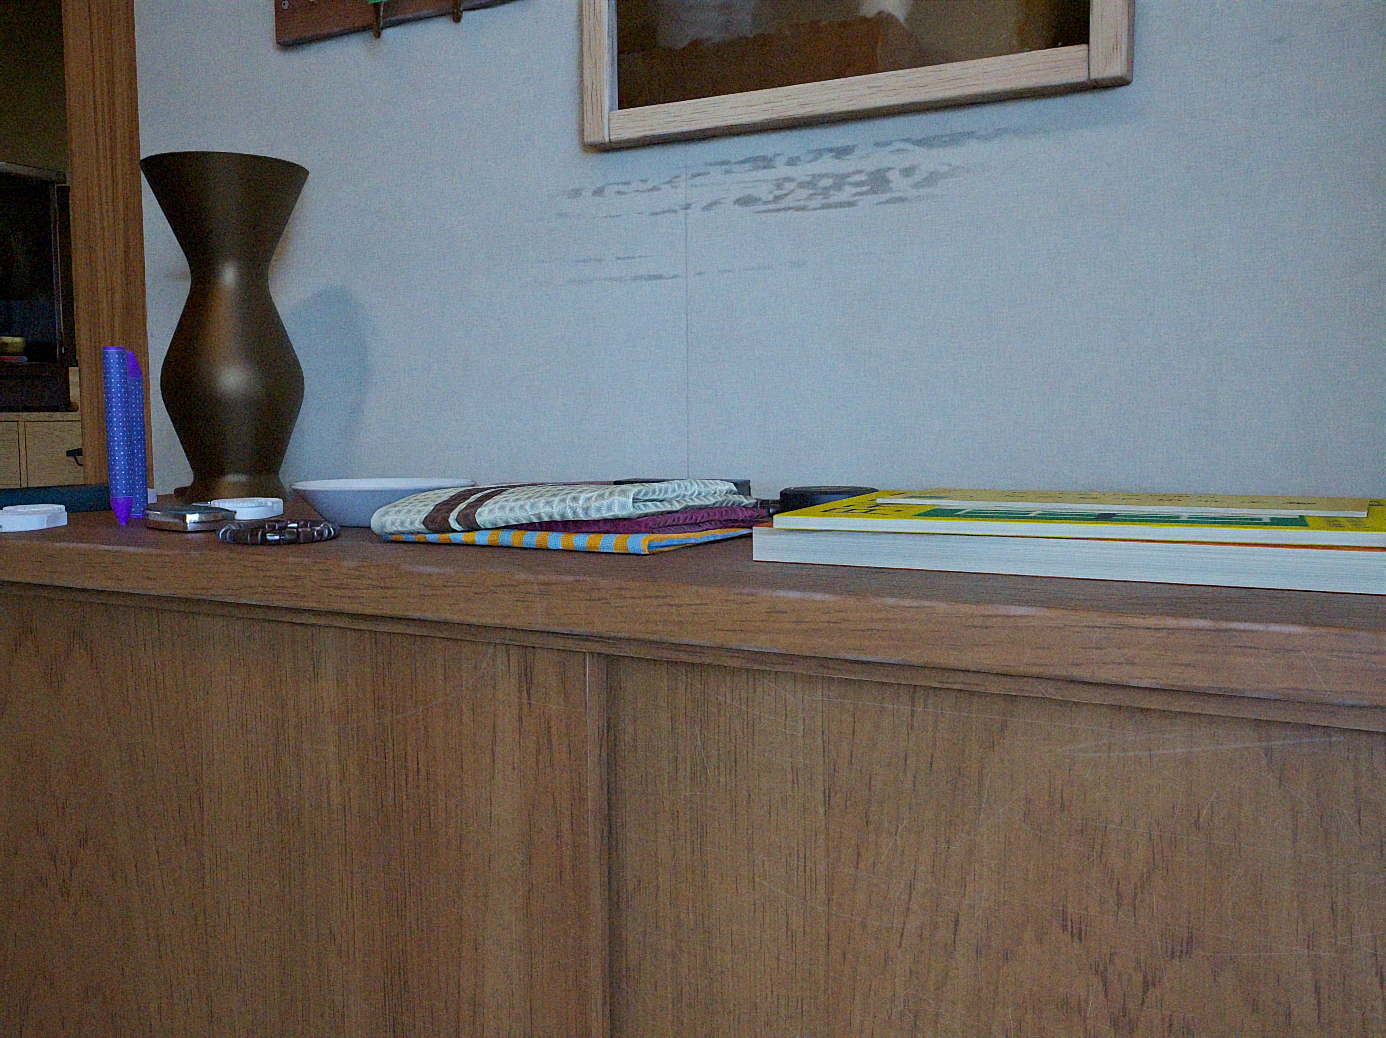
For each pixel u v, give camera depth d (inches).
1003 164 32.43
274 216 37.95
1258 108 29.52
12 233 131.41
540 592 21.00
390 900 24.10
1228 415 30.32
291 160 44.19
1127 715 18.12
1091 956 18.63
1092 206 31.46
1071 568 19.93
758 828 21.14
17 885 29.78
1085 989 18.71
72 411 134.27
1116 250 31.27
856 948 20.44
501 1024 23.02
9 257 131.94
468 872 23.12
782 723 20.78
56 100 144.62
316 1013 25.29
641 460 38.27
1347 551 18.07
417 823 23.63
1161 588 18.81
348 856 24.55
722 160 36.23
